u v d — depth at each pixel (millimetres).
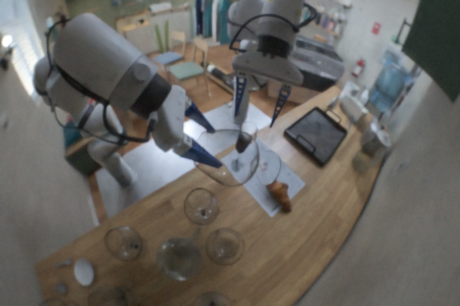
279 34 221
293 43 235
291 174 659
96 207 1347
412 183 319
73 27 92
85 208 1171
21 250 275
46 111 1000
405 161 439
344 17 1677
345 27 1780
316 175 661
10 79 427
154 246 475
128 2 3098
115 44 131
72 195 1045
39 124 833
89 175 1540
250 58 259
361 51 1815
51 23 952
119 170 658
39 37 890
